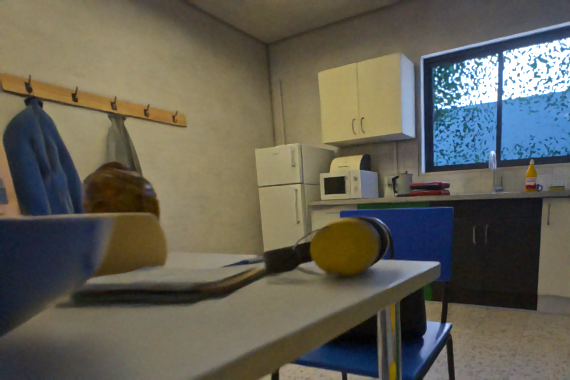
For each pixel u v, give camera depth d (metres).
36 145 2.234
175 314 0.343
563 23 2.720
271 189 3.518
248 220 3.928
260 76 3.926
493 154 3.005
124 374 0.215
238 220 3.807
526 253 2.638
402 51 3.314
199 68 3.280
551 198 2.488
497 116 3.142
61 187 2.311
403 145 3.487
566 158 2.968
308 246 0.601
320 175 3.478
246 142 3.824
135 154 2.703
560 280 2.569
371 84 3.174
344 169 3.451
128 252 0.563
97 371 0.220
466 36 3.042
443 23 3.104
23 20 2.223
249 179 3.898
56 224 0.202
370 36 3.422
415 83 3.321
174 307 0.370
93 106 2.557
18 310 0.209
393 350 0.592
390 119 3.161
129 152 2.747
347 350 0.937
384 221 1.183
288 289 0.437
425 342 0.974
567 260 2.521
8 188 2.080
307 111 3.912
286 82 3.959
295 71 3.879
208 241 3.499
